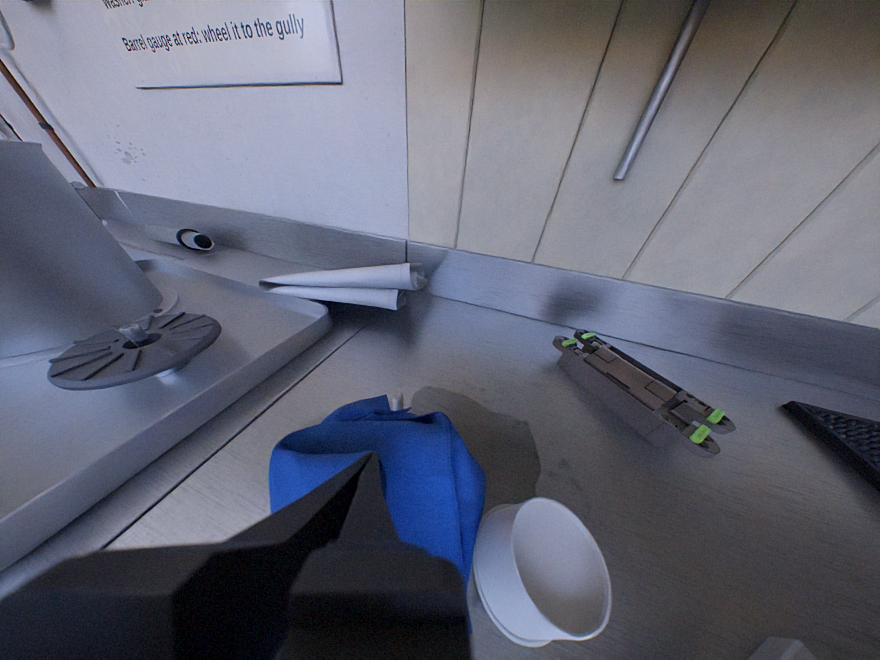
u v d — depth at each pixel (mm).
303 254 479
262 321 297
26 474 135
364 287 293
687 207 248
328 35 258
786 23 166
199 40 306
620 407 221
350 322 325
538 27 210
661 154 231
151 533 125
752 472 185
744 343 294
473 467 154
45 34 386
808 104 182
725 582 127
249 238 508
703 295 282
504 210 314
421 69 256
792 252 238
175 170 477
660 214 260
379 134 307
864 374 266
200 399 171
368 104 291
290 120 336
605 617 78
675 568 131
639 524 149
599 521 149
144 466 149
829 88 174
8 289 188
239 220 484
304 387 221
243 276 421
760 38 173
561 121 243
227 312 307
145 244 520
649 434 202
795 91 181
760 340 286
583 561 95
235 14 275
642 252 288
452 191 322
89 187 611
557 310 359
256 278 419
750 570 132
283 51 282
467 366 268
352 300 301
